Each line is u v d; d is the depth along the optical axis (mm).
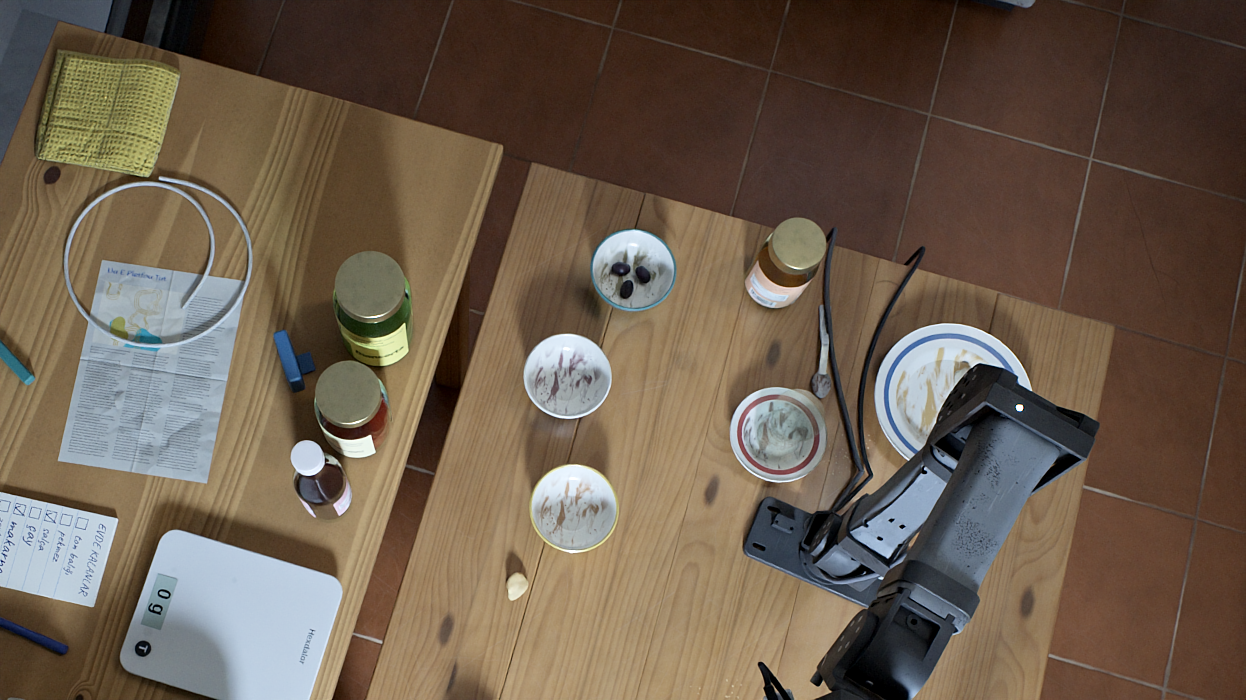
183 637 1236
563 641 1275
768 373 1332
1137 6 2244
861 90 2208
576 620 1279
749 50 2222
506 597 1283
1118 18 2239
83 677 1245
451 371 2002
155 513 1278
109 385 1304
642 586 1287
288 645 1235
